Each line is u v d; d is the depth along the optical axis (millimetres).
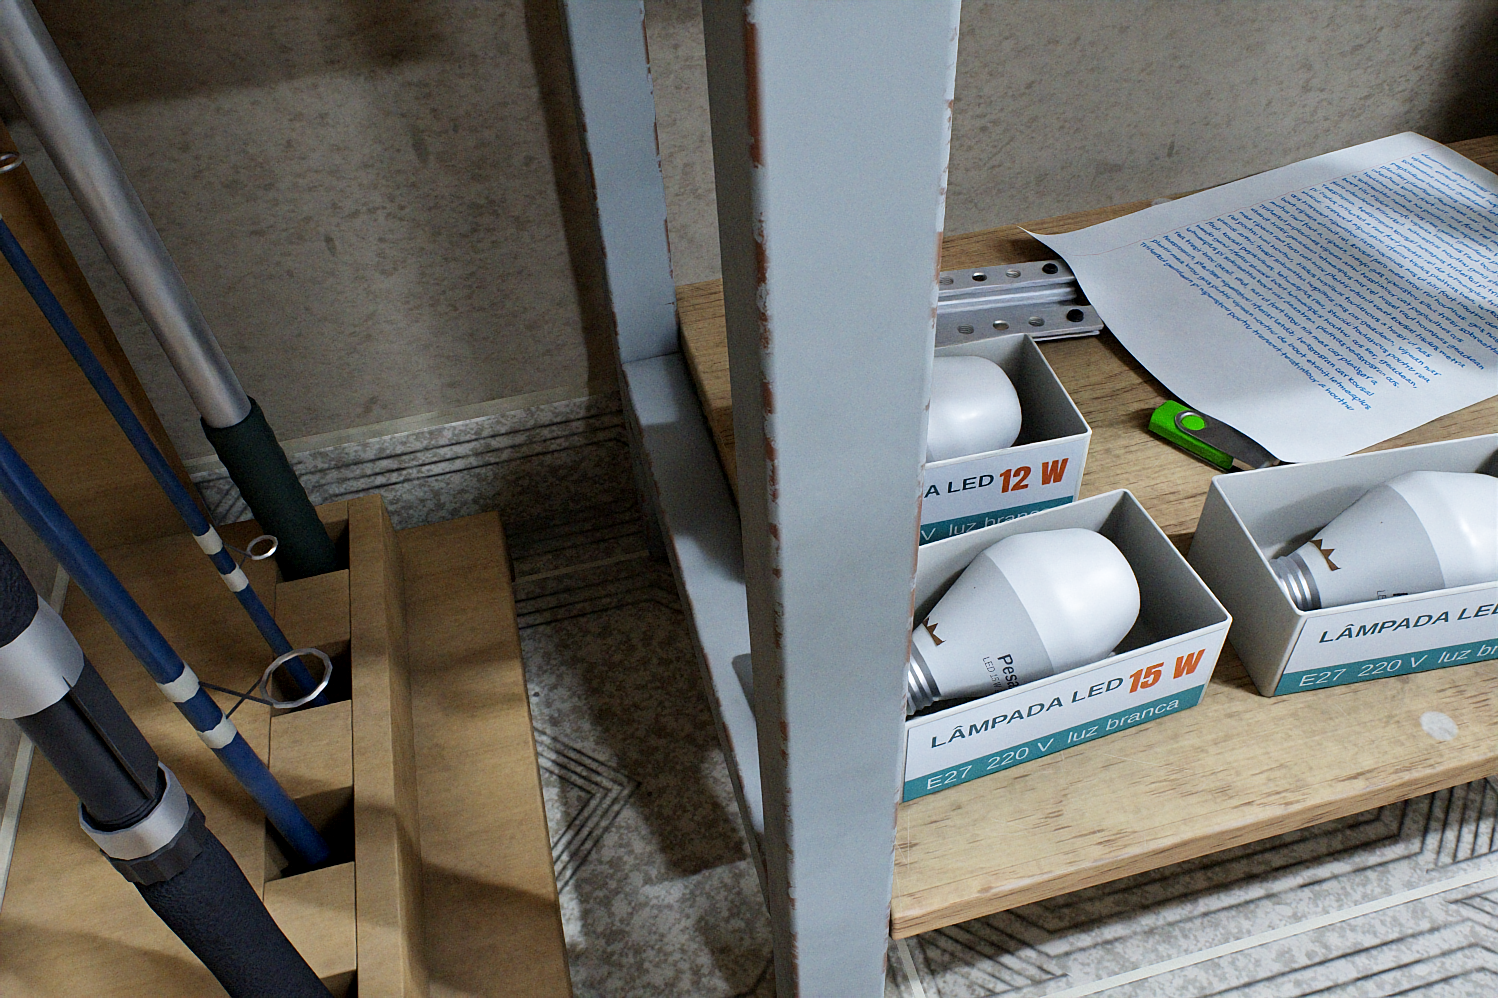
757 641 311
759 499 257
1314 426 557
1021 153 699
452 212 633
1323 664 441
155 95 555
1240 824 417
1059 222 689
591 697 686
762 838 440
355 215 621
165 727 565
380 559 636
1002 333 594
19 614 280
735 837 619
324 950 484
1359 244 659
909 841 417
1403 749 434
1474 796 617
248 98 567
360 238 630
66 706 304
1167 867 597
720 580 530
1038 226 687
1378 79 727
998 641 421
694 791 640
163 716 570
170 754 554
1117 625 425
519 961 528
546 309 690
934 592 469
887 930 403
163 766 348
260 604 540
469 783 594
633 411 618
